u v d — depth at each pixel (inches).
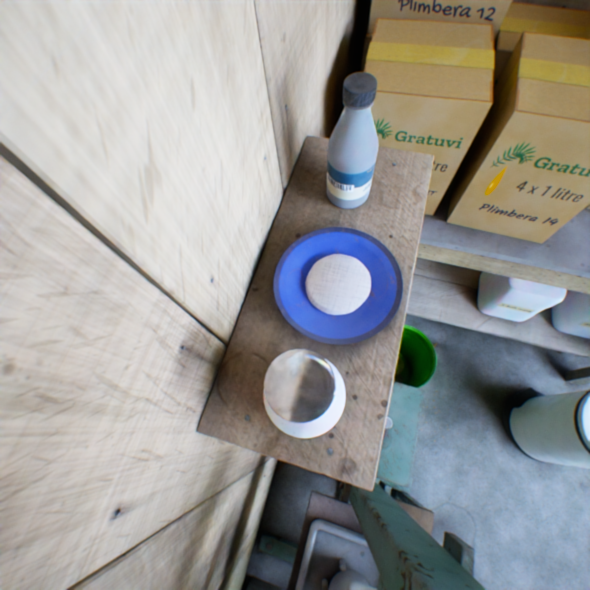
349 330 15.24
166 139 8.14
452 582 10.87
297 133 19.25
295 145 19.46
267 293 17.06
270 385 9.84
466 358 59.42
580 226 28.66
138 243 8.08
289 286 16.42
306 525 28.66
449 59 21.32
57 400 6.78
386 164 19.62
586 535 48.12
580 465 42.93
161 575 14.92
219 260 13.02
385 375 14.99
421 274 56.70
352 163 15.33
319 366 9.90
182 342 11.64
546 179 22.49
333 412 12.13
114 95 6.31
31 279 5.60
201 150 9.80
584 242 28.05
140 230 8.04
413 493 52.18
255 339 16.17
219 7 8.87
